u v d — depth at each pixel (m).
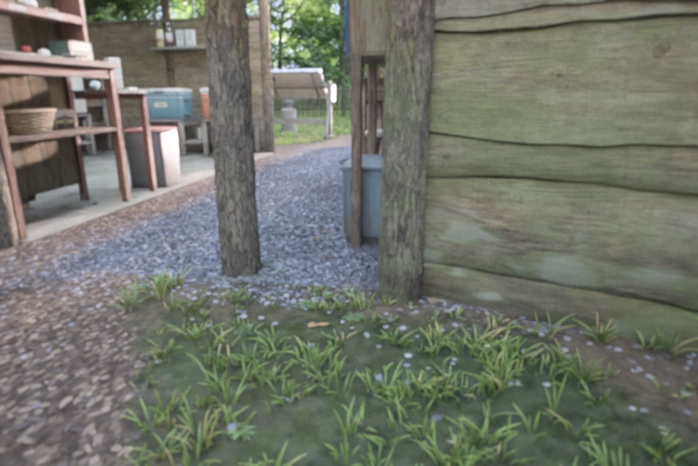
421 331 1.437
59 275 1.902
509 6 1.328
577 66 1.287
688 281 1.273
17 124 2.409
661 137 1.223
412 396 1.126
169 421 1.012
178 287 1.771
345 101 14.125
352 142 2.096
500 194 1.481
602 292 1.399
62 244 2.293
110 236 2.422
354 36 1.973
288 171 4.494
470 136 1.472
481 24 1.380
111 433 1.004
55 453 0.947
